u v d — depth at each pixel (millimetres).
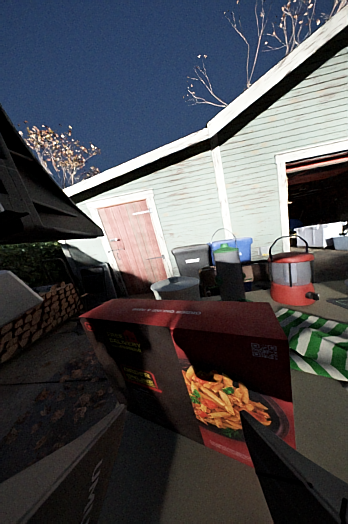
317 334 296
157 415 192
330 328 324
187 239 2376
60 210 113
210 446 168
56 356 1284
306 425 176
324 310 396
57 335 1654
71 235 123
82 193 2302
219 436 155
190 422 167
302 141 1935
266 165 2037
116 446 57
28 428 745
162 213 2304
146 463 166
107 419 56
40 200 108
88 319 180
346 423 172
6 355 1192
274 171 2045
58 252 2615
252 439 53
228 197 2171
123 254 2520
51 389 954
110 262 2553
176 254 1845
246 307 144
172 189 2197
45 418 780
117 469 165
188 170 2115
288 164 2052
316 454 153
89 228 146
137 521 131
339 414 181
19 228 84
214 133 1780
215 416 147
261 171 2057
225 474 149
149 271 2570
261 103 1857
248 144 1981
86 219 144
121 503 142
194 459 163
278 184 2069
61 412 795
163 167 2132
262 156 2010
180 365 142
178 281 441
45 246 2388
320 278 2089
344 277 1991
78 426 718
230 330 113
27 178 102
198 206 2240
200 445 173
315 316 367
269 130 1929
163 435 188
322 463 147
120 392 212
